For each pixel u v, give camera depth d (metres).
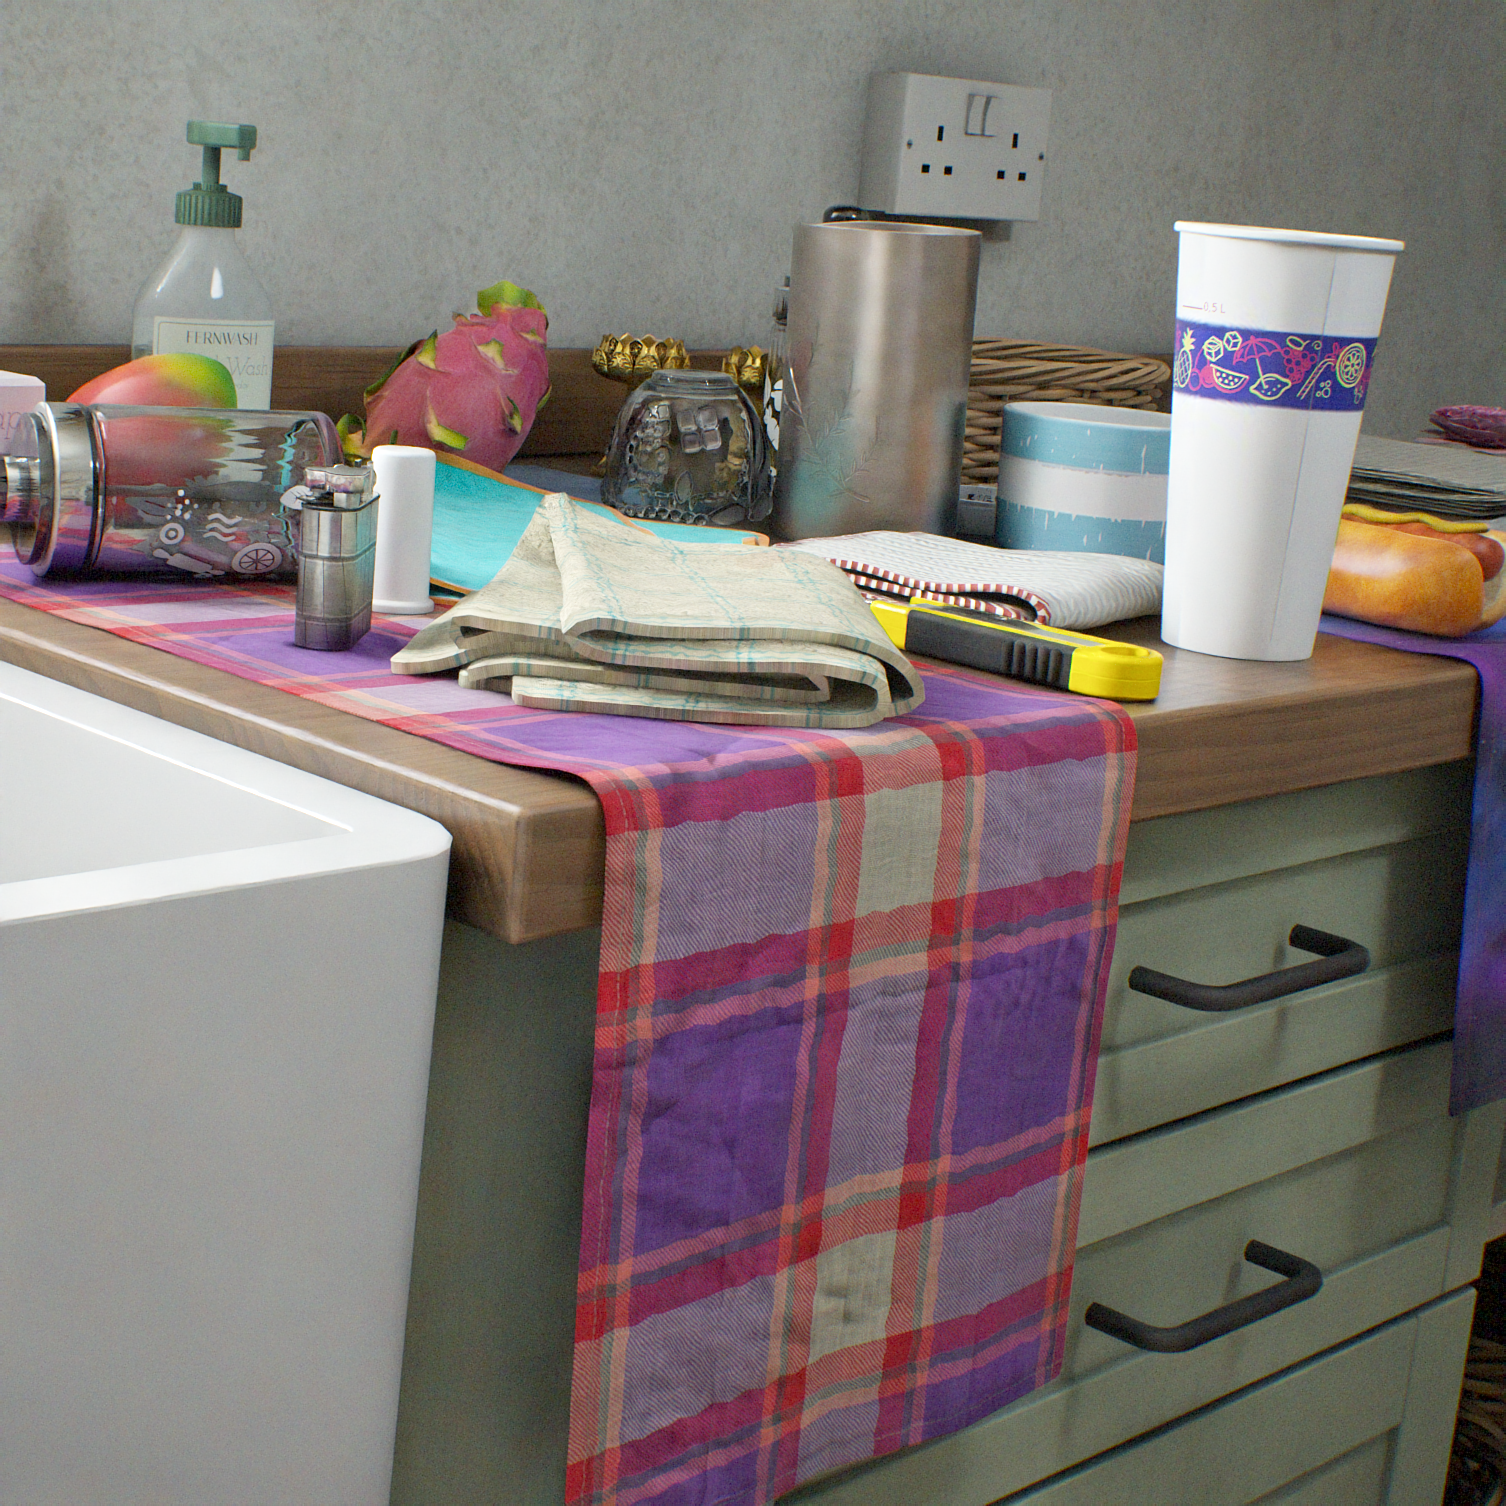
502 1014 0.830
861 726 0.877
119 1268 0.694
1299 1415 1.195
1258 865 1.077
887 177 1.719
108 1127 0.682
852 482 1.288
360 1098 0.739
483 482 1.330
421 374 1.325
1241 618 1.083
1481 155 2.260
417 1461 0.844
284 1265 0.733
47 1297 0.680
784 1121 0.853
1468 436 1.931
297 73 1.421
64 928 0.660
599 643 0.880
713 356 1.650
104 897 0.674
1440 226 2.236
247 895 0.697
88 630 0.954
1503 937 1.161
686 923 0.802
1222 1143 1.101
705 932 0.809
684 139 1.623
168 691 0.877
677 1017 0.807
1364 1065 1.175
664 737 0.853
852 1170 0.888
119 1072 0.681
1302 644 1.093
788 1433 0.889
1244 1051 1.098
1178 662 1.069
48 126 1.326
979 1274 0.937
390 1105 0.748
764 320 1.702
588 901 0.780
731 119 1.647
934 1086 0.903
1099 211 1.915
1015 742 0.903
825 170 1.713
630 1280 0.816
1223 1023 1.084
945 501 1.304
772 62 1.661
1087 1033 0.963
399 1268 0.768
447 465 1.320
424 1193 0.822
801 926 0.839
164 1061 0.690
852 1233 0.895
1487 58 2.236
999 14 1.798
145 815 0.834
